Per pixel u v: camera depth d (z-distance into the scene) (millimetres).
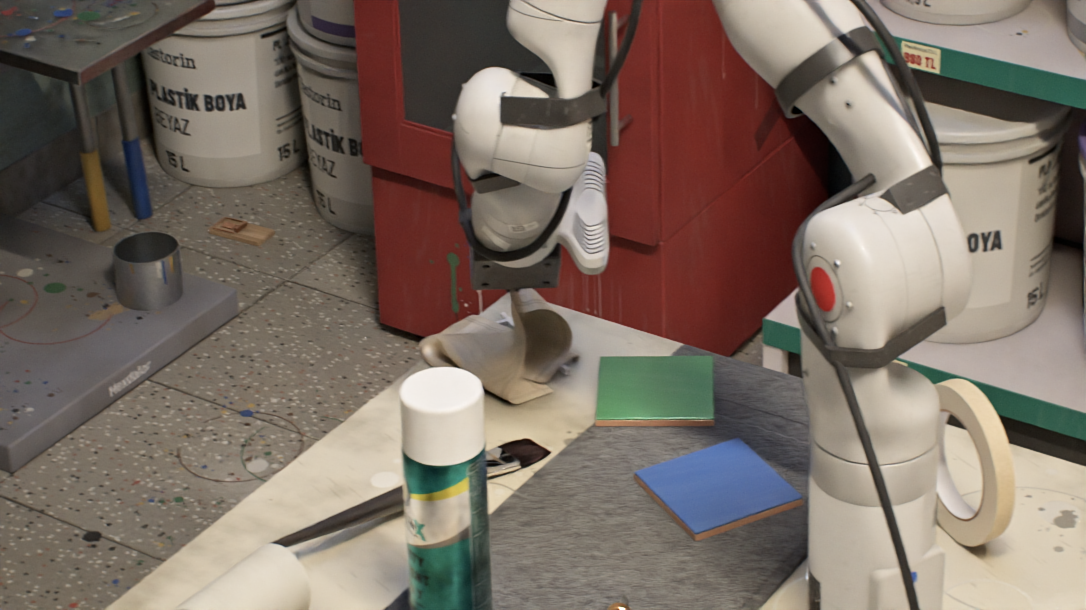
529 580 2115
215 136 4479
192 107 4464
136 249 4148
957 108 3637
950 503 2154
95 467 3798
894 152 1899
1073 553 2131
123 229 4413
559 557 2141
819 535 1957
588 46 2051
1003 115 3614
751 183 3901
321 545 2176
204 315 4082
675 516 2176
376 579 2133
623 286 3781
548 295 3865
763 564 2123
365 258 4299
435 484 1974
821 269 1868
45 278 4186
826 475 1931
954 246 1871
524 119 2054
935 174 1885
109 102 4606
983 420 2083
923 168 1889
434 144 3857
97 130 4593
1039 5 3662
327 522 2153
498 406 2349
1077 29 3520
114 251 4095
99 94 4580
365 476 2261
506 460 2257
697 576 2112
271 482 2257
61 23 3721
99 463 3807
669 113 3654
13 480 3777
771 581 2103
